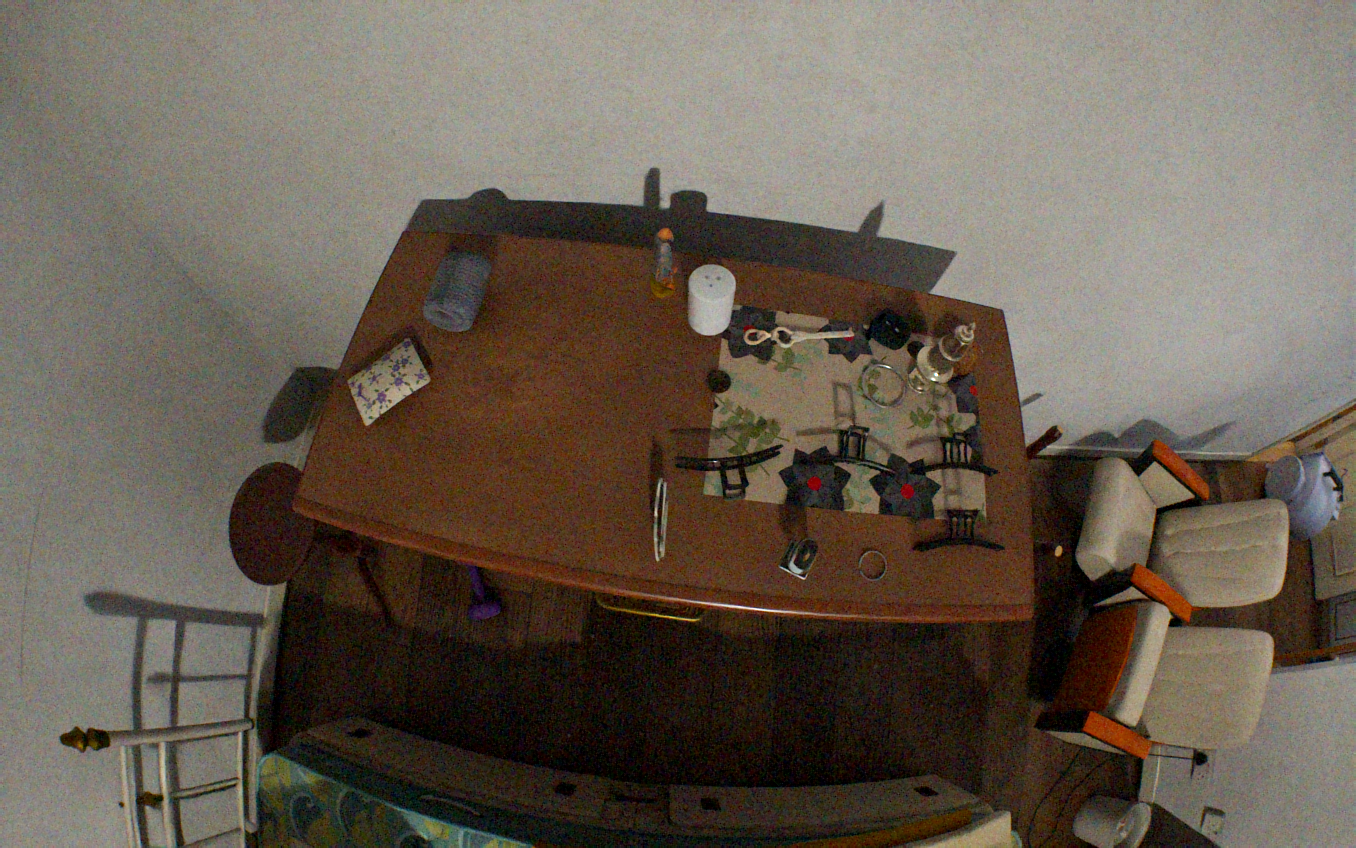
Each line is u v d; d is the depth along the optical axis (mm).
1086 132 474
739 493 493
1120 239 627
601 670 1337
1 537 338
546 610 1406
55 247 482
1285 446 1637
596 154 648
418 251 617
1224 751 712
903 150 583
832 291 599
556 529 475
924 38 429
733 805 1000
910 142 569
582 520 479
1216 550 932
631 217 764
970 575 457
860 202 684
